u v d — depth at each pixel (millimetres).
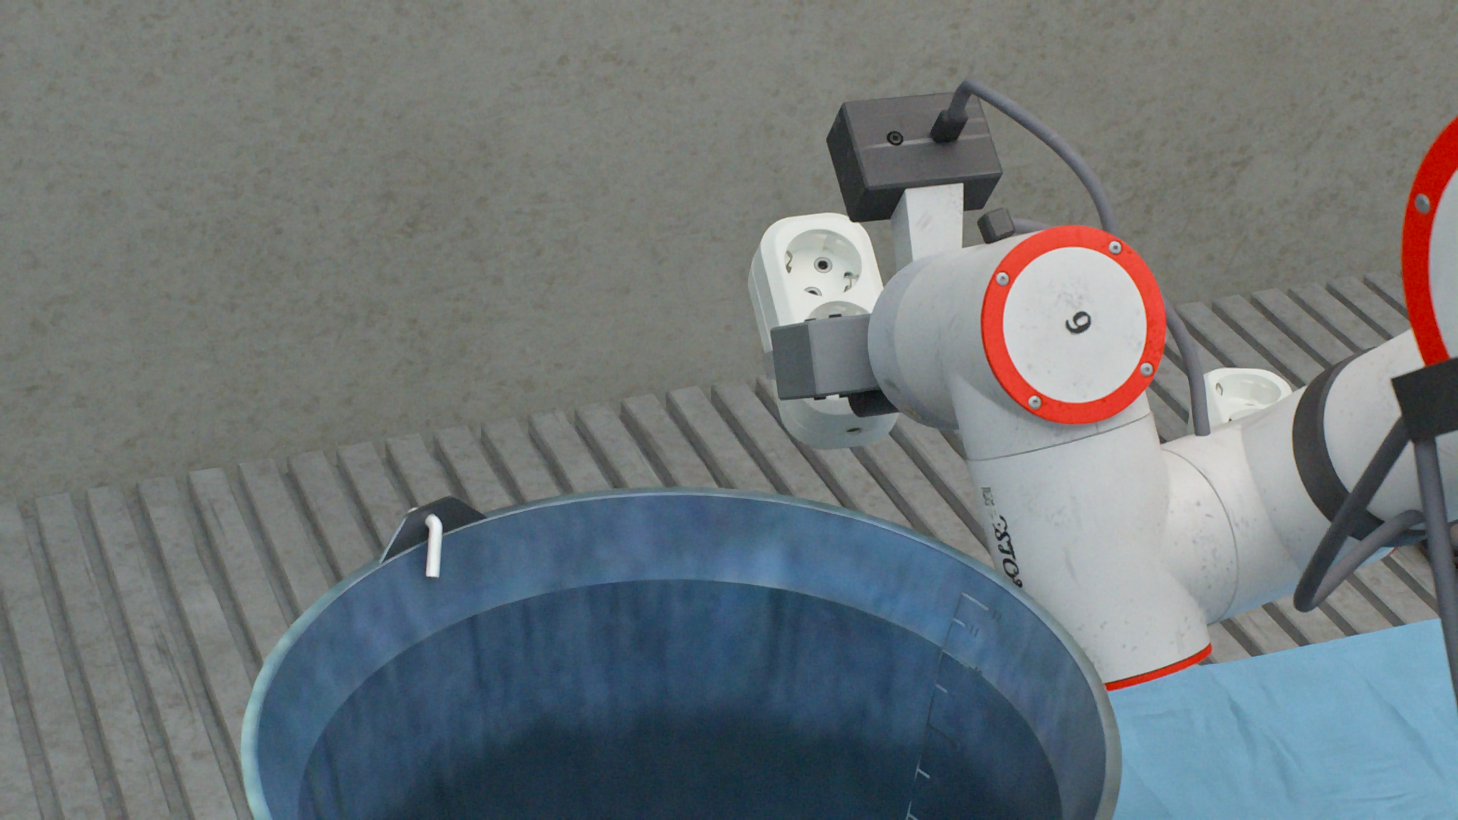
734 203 1756
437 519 1077
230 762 1352
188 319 1656
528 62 1652
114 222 1606
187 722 1360
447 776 1110
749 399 1659
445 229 1689
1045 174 1834
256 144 1614
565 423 1628
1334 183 1929
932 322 1100
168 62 1568
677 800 1163
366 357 1715
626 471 1582
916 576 1094
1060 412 1055
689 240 1758
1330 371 1075
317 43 1596
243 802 1324
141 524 1540
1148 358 1066
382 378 1727
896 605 1100
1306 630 1458
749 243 1776
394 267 1690
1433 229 750
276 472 1570
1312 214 1936
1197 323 1761
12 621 1432
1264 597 1120
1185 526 1083
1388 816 1318
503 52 1643
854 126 1183
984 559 1510
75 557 1487
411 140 1650
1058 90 1803
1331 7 1850
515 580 1106
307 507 1547
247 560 1489
